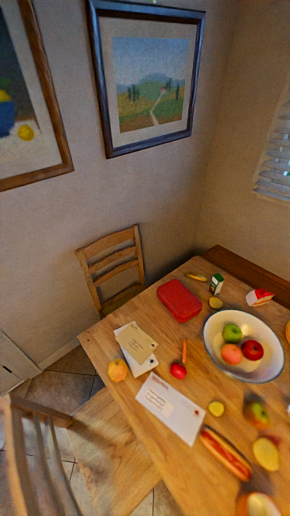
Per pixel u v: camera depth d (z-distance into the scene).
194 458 0.608
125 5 0.724
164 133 1.130
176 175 1.379
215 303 0.992
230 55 1.137
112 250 1.361
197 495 0.554
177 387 0.747
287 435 0.634
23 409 0.627
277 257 1.448
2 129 0.697
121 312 0.998
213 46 1.054
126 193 1.189
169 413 0.689
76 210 1.042
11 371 1.343
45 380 1.481
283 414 0.673
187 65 1.007
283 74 1.006
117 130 0.953
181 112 1.129
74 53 0.721
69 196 0.980
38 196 0.891
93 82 0.802
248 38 1.047
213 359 0.731
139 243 1.294
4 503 1.056
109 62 0.794
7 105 0.675
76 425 0.919
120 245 1.386
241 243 1.627
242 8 1.014
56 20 0.652
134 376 0.779
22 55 0.638
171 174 1.344
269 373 0.721
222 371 0.779
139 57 0.852
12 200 0.835
